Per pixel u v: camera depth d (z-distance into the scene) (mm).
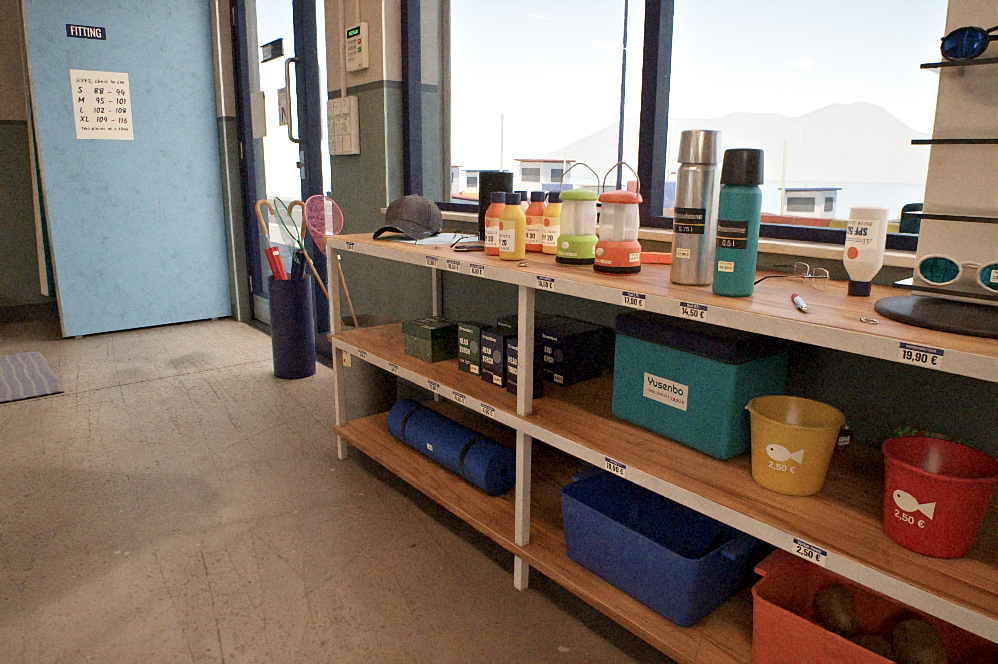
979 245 863
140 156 3797
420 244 1792
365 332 2137
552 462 1919
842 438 1218
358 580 1539
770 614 1035
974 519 849
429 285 2404
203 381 3006
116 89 3649
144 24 3676
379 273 2683
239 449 2267
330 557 1631
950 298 901
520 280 1331
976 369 728
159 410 2628
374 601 1463
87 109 3575
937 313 864
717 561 1199
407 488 2003
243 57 3846
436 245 1786
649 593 1250
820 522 972
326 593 1488
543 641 1340
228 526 1766
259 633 1349
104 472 2068
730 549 1188
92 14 3500
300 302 2992
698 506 1064
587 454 1250
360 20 2525
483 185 1819
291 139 3264
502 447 1707
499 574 1571
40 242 3977
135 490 1954
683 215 1140
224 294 4271
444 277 2321
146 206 3870
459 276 2249
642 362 1308
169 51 3789
